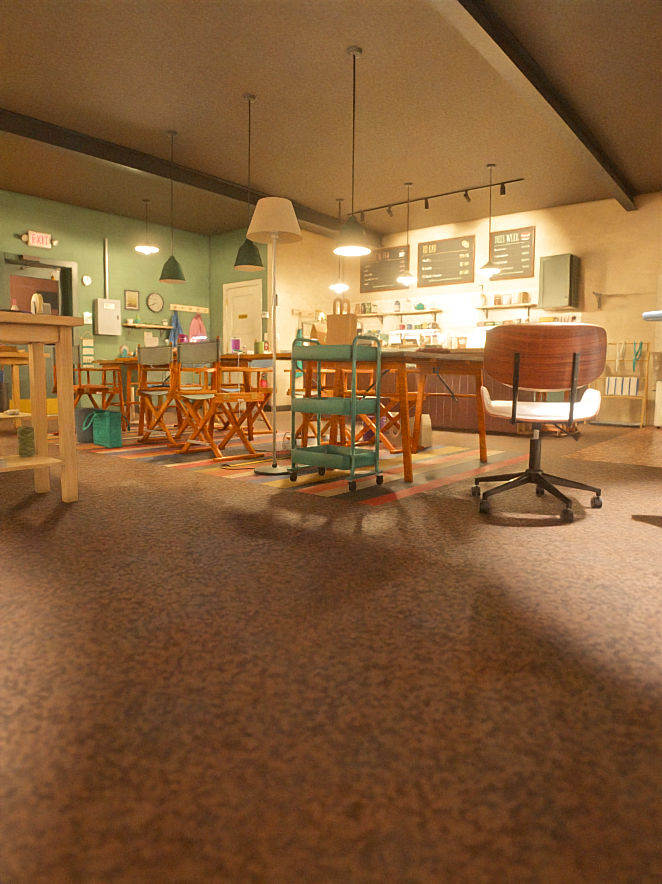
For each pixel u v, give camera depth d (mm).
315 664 1171
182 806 764
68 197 7420
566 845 696
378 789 805
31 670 1113
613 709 1001
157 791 791
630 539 2087
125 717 969
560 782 815
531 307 8031
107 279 8206
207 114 5032
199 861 671
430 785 814
